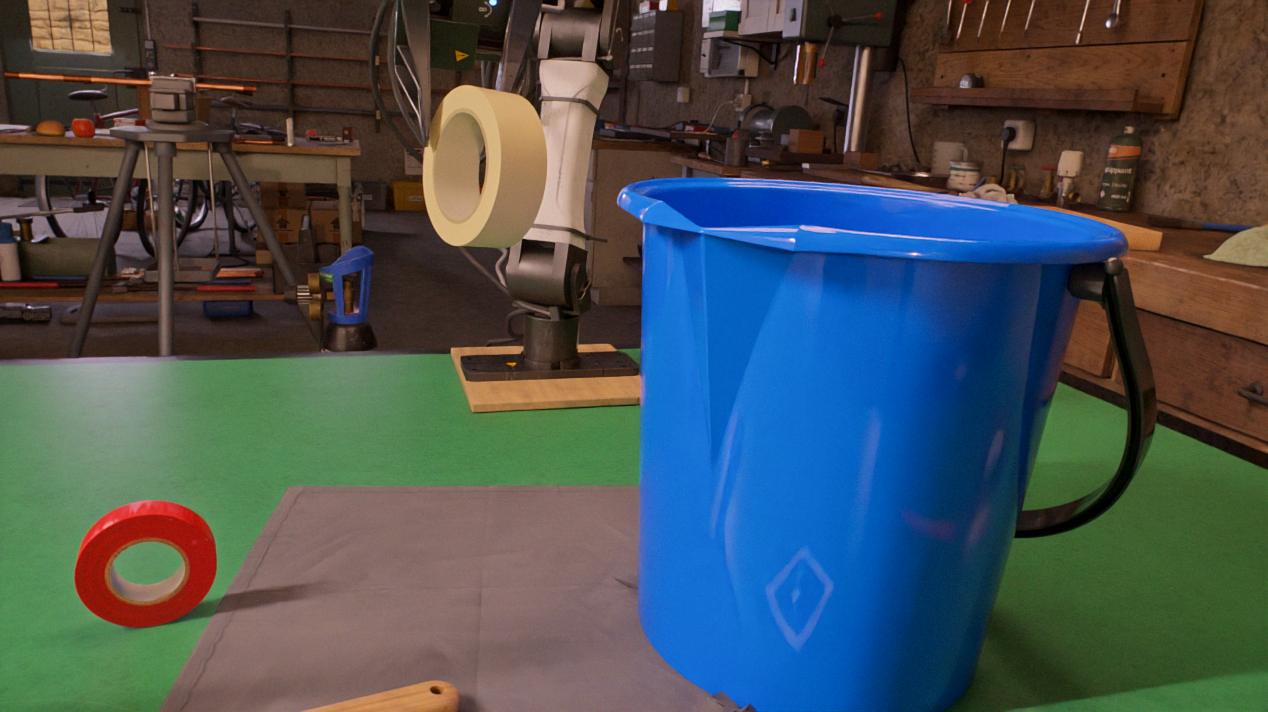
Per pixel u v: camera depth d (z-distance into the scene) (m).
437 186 0.661
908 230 0.602
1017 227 0.544
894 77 2.944
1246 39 1.791
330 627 0.528
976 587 0.462
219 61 7.252
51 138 3.247
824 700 0.461
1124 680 0.526
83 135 3.285
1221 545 0.707
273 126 7.510
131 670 0.481
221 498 0.682
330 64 7.510
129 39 6.988
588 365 1.006
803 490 0.426
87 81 2.133
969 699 0.500
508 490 0.724
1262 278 1.178
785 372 0.412
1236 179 1.818
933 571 0.440
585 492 0.730
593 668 0.505
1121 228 1.388
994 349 0.403
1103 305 0.407
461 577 0.591
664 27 4.728
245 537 0.627
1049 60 2.222
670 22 4.730
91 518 0.640
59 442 0.765
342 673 0.488
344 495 0.698
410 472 0.749
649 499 0.508
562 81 0.934
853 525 0.426
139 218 4.772
